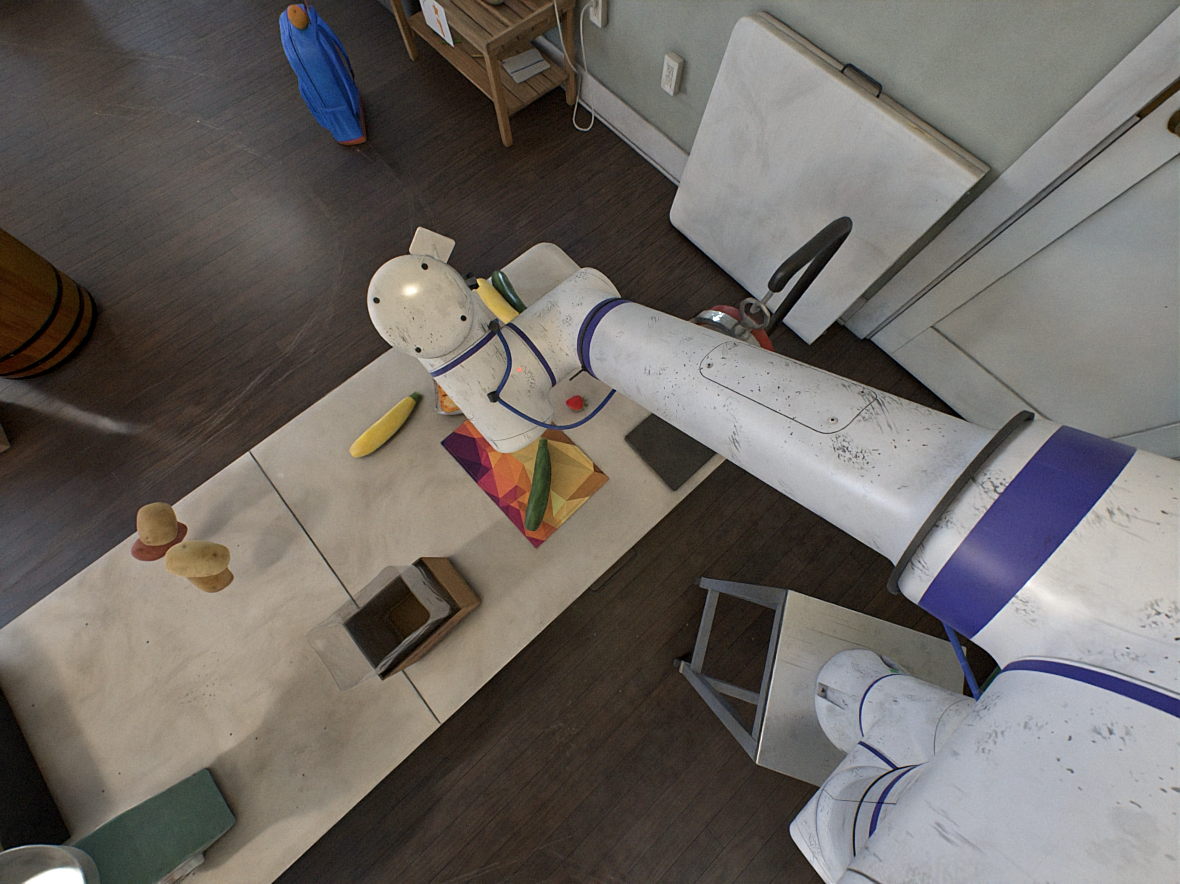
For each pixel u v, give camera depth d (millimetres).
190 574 752
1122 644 164
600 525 916
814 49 1287
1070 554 180
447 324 417
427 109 2218
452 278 404
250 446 1728
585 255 1979
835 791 527
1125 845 128
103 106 2218
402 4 2259
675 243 1999
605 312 452
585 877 1352
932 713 584
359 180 2093
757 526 1648
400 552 900
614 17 1771
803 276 501
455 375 473
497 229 2017
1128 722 147
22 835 719
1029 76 1017
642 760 1438
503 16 1781
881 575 1601
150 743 805
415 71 2291
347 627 732
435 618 861
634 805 1404
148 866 634
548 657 1522
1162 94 897
